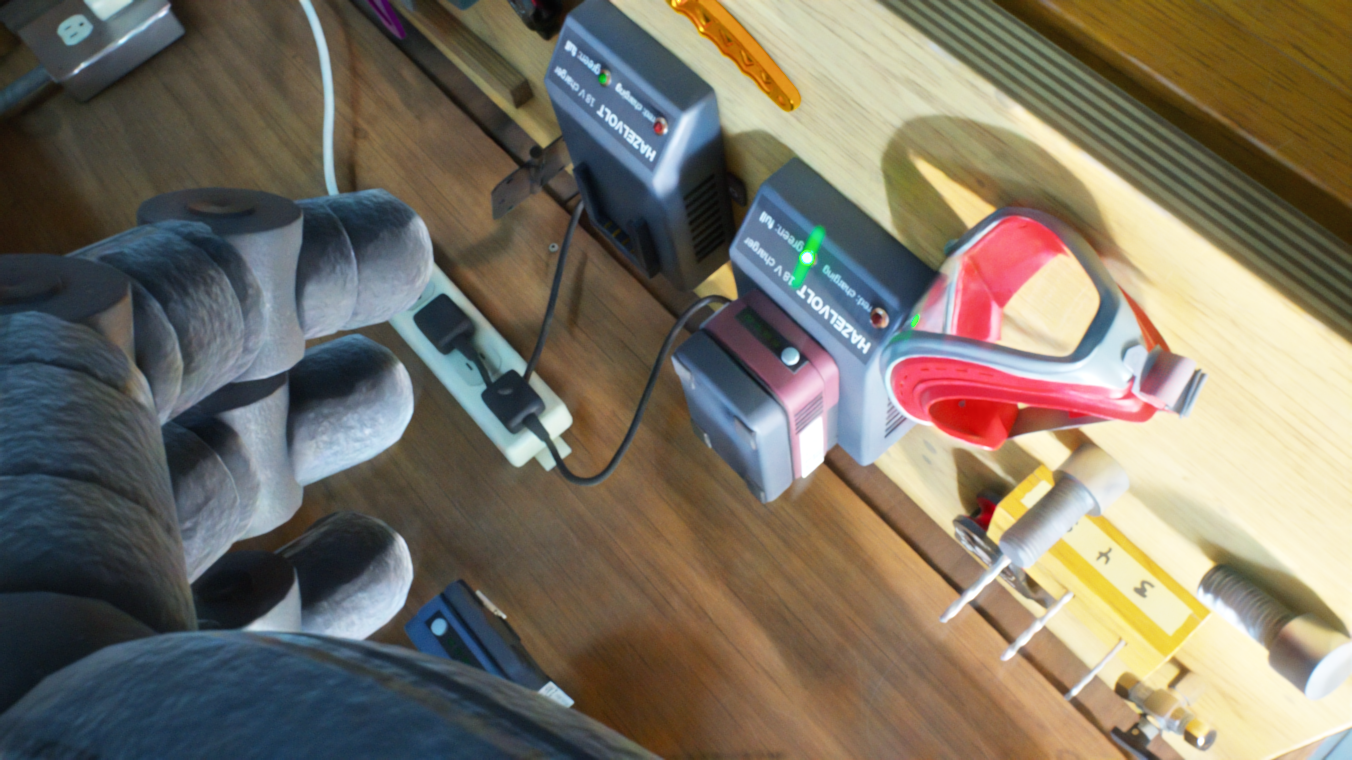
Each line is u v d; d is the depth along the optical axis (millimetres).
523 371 887
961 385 456
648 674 806
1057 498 551
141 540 65
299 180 1039
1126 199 411
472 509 878
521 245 977
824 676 790
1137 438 520
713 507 854
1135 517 574
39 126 1110
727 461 702
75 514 63
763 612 815
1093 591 587
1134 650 593
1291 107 410
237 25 1134
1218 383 441
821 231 590
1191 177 404
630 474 874
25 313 84
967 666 781
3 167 1093
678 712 792
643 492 866
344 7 1126
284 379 129
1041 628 801
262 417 125
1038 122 424
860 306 582
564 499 872
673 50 649
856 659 792
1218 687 631
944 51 443
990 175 472
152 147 1079
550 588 843
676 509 857
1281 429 428
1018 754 753
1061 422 521
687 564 837
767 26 541
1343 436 402
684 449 877
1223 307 408
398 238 123
